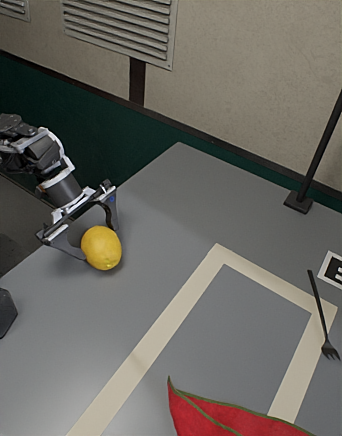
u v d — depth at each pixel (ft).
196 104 3.427
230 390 1.769
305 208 2.809
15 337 1.863
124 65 3.667
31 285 2.108
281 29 2.620
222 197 2.873
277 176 3.339
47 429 1.562
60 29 3.901
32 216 6.121
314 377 1.852
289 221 2.738
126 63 3.638
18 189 6.592
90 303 2.061
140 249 2.397
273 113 3.026
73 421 1.597
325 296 2.248
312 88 2.726
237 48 2.894
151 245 2.432
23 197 6.447
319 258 2.484
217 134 3.478
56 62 4.231
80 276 2.191
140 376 1.780
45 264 2.231
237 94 3.123
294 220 2.752
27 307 2.000
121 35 3.433
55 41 4.048
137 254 2.363
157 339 1.937
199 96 3.358
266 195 2.945
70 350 1.843
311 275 2.339
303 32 2.545
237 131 3.329
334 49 2.489
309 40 2.551
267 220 2.723
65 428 1.573
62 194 1.984
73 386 1.712
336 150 2.881
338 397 1.783
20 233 5.814
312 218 2.789
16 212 6.154
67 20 3.754
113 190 2.205
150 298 2.125
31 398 1.650
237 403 1.725
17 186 6.651
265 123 3.120
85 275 2.201
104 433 1.574
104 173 4.878
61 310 2.009
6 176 6.768
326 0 2.352
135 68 3.601
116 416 1.632
